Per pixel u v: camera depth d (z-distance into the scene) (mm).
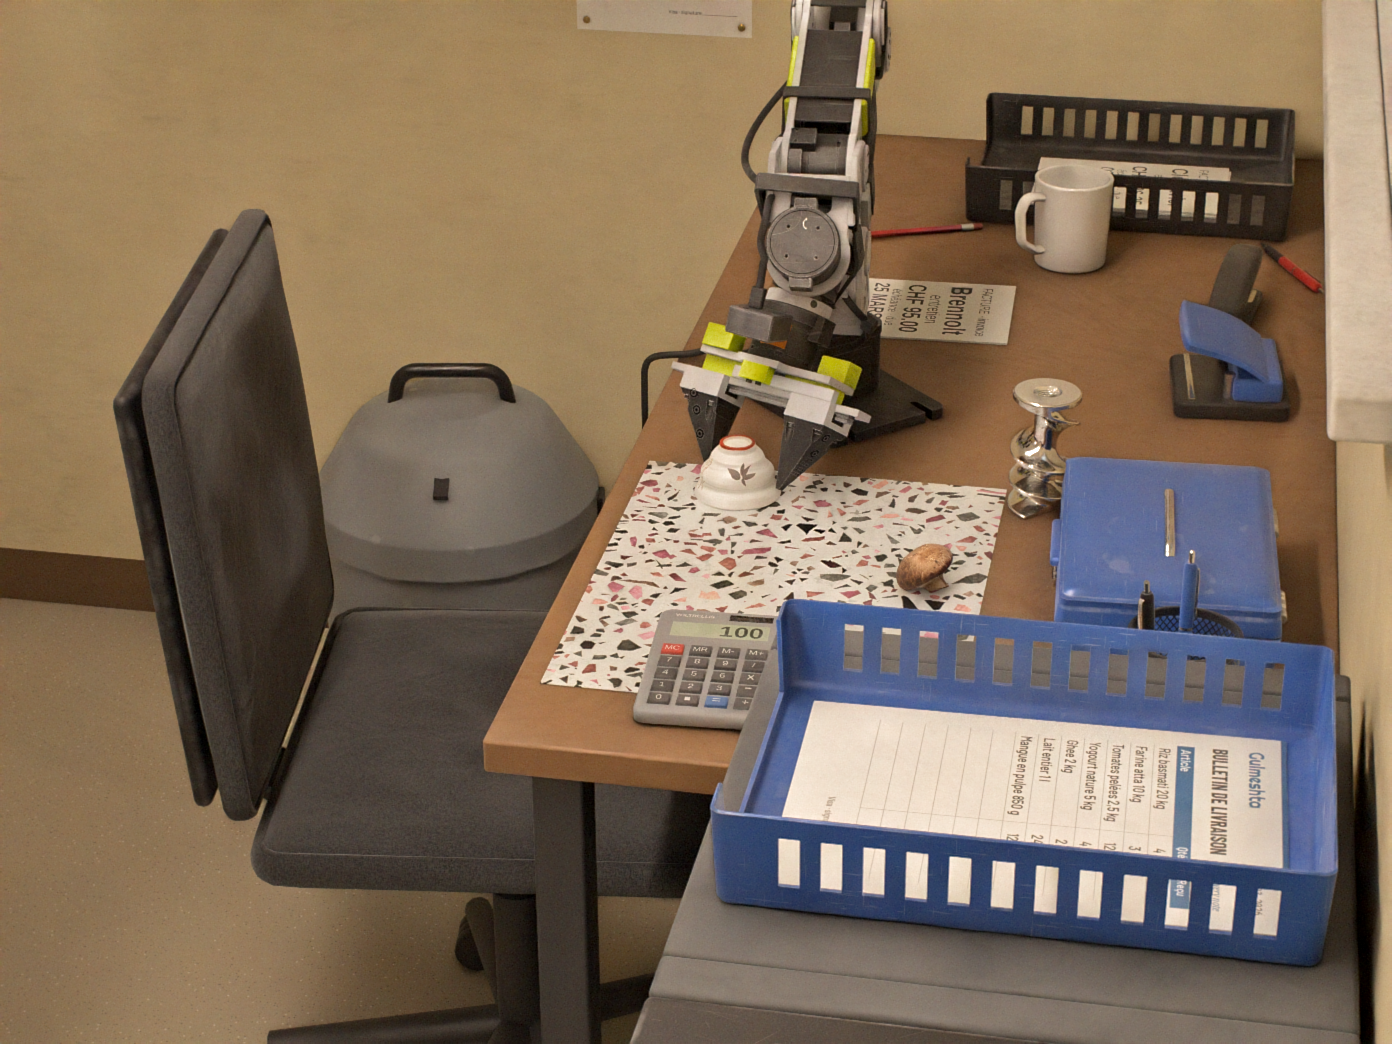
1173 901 1561
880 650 1760
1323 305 2747
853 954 1527
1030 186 3048
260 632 2447
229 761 2392
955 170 3108
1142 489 2195
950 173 3099
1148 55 3139
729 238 3341
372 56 3326
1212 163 3111
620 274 3390
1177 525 2138
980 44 3171
